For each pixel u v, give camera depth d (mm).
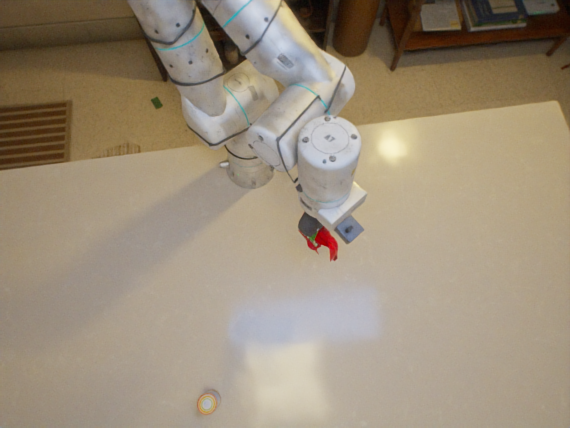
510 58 2279
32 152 2025
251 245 1188
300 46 649
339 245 1194
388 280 1165
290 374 1081
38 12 2022
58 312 1116
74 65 2197
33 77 2168
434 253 1193
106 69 2194
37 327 1103
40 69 2184
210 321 1118
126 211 1211
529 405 1071
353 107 2156
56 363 1075
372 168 1274
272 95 899
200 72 759
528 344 1119
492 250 1200
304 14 1970
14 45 2187
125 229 1194
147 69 2200
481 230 1219
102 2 2014
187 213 1214
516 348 1115
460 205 1242
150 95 2150
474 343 1116
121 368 1075
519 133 1325
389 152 1293
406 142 1305
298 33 647
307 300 1142
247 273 1162
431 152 1296
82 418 1036
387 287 1159
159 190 1234
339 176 622
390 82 2210
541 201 1252
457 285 1165
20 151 2025
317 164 597
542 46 2310
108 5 2036
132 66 2204
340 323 1125
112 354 1086
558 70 2261
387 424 1049
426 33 2086
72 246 1174
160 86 2168
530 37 2100
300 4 1989
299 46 648
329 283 1158
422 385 1080
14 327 1101
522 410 1066
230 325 1116
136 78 2181
